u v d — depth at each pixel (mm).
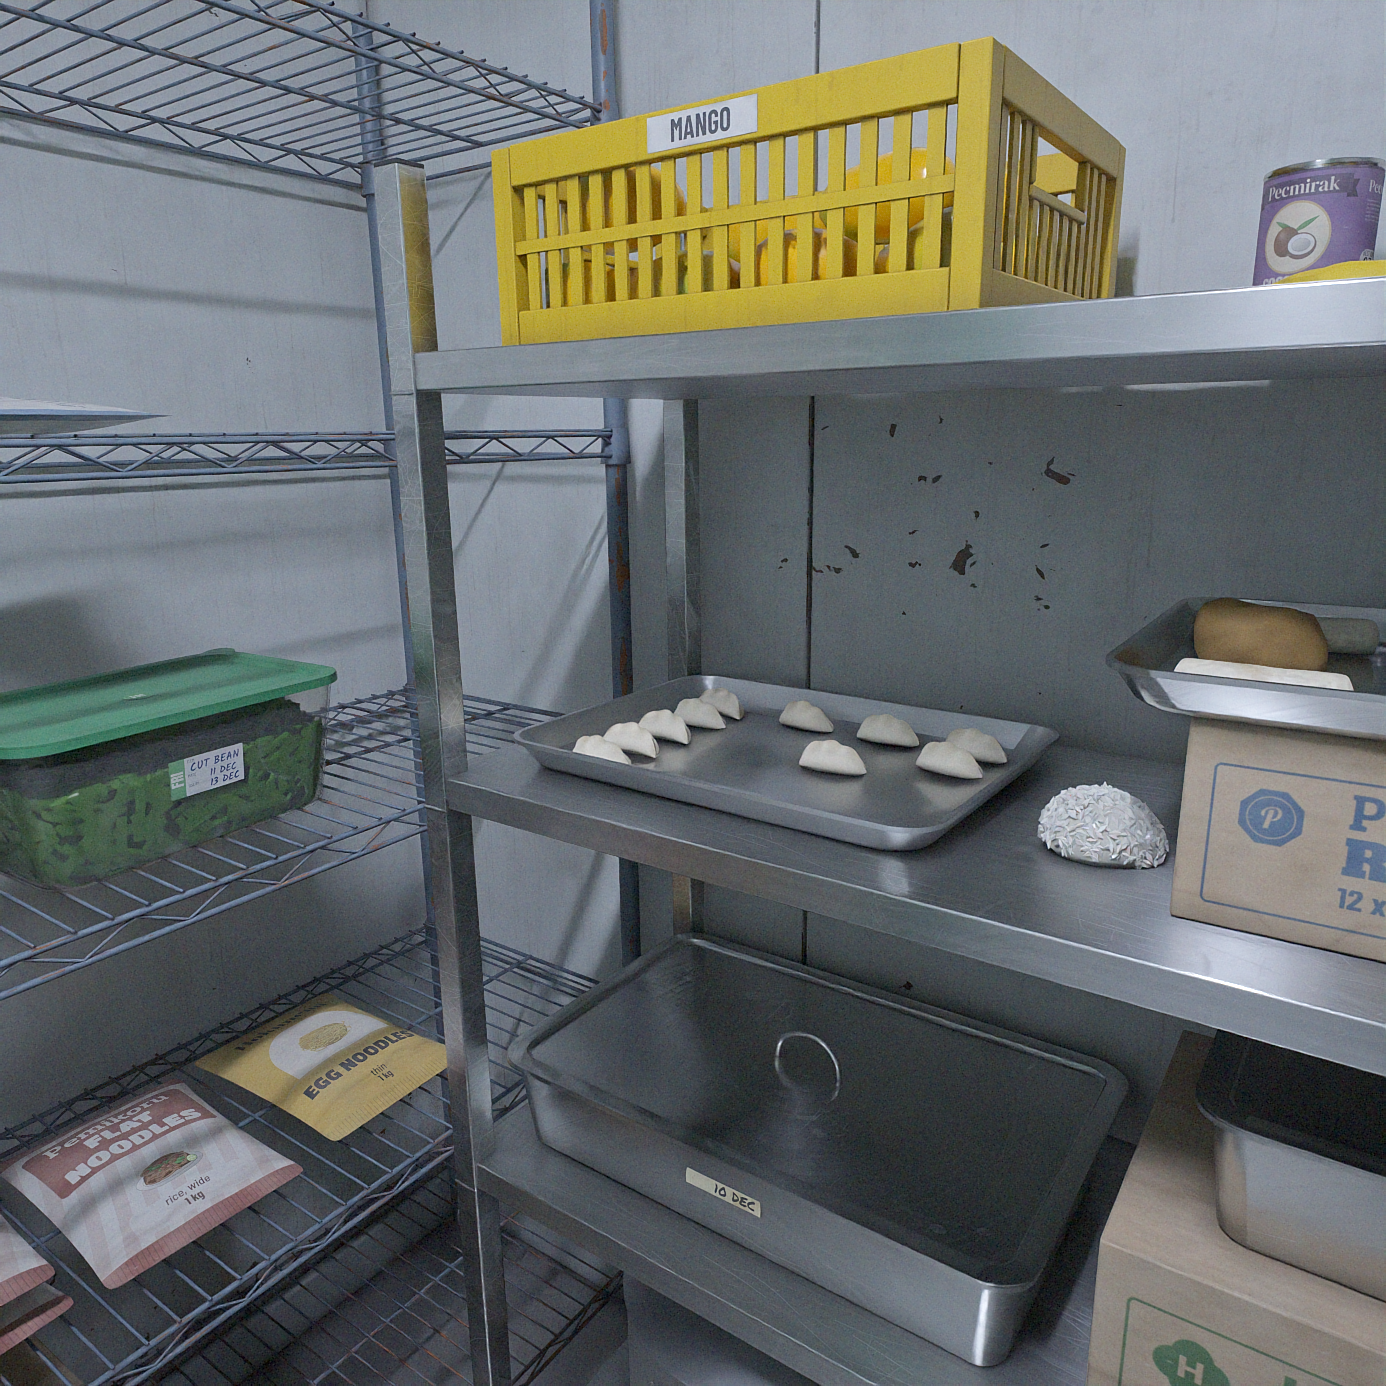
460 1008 973
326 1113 1101
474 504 1432
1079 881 694
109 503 1172
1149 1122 804
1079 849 716
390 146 1260
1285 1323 631
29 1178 1011
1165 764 929
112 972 1247
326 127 1328
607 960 1470
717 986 1148
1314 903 595
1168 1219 706
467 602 1482
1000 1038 1037
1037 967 628
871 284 648
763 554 1179
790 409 1120
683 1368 969
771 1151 885
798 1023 1075
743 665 1227
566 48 1189
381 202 810
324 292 1357
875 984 1214
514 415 1354
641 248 744
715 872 760
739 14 1060
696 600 1196
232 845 1354
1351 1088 687
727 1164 864
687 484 1152
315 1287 1542
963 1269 752
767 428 1142
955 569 1051
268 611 1352
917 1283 794
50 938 1183
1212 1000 571
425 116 1143
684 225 718
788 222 892
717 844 763
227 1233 1426
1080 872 708
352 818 1505
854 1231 816
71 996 1211
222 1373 1293
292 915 1444
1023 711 1040
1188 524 917
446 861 938
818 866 722
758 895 741
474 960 976
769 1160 874
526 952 1570
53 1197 982
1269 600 820
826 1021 1078
